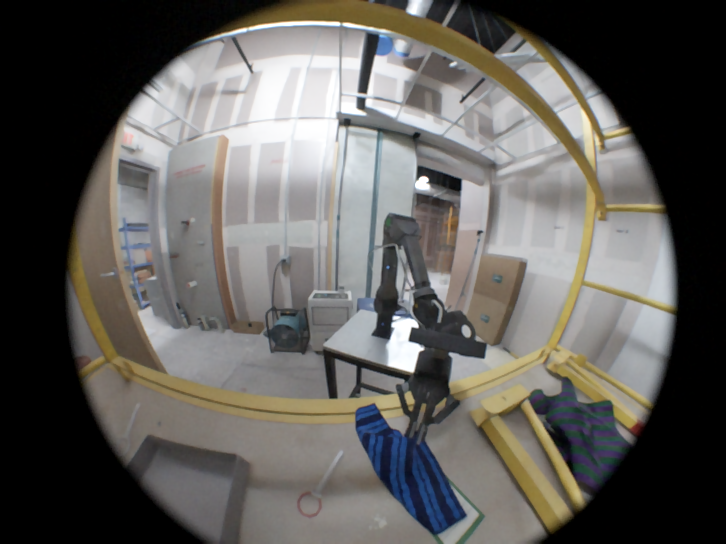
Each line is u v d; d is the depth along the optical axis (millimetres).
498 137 1313
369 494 123
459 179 5710
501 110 1070
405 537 64
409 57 836
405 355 454
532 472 85
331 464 152
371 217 1623
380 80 979
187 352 992
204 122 753
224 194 1164
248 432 178
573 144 120
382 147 1371
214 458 109
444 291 4253
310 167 1281
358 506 105
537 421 168
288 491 109
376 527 78
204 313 1404
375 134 1304
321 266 1639
